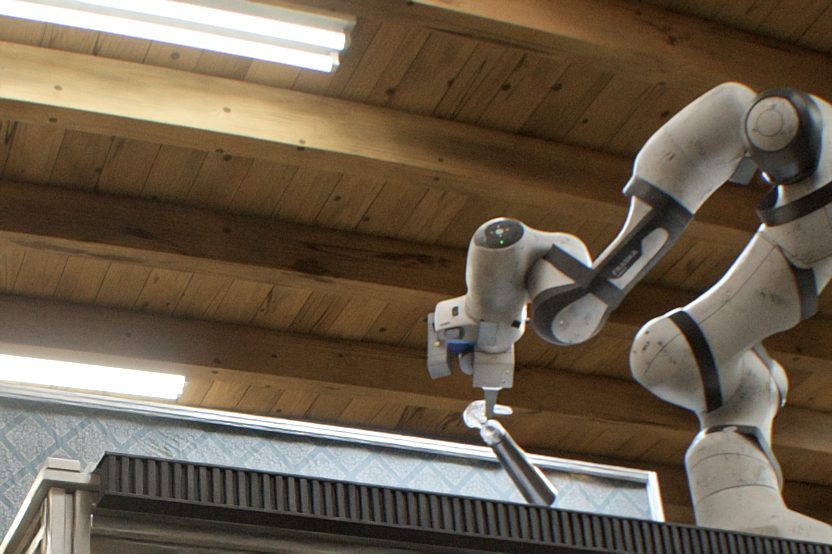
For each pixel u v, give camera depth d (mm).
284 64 3853
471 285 1991
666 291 4863
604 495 3177
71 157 4223
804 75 3679
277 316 5057
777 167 1656
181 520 1341
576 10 3512
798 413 5678
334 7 3379
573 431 5891
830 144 1653
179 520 1340
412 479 3034
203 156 4224
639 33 3545
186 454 2892
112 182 4336
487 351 2071
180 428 2912
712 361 1745
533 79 3895
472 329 2035
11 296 4903
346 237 4569
